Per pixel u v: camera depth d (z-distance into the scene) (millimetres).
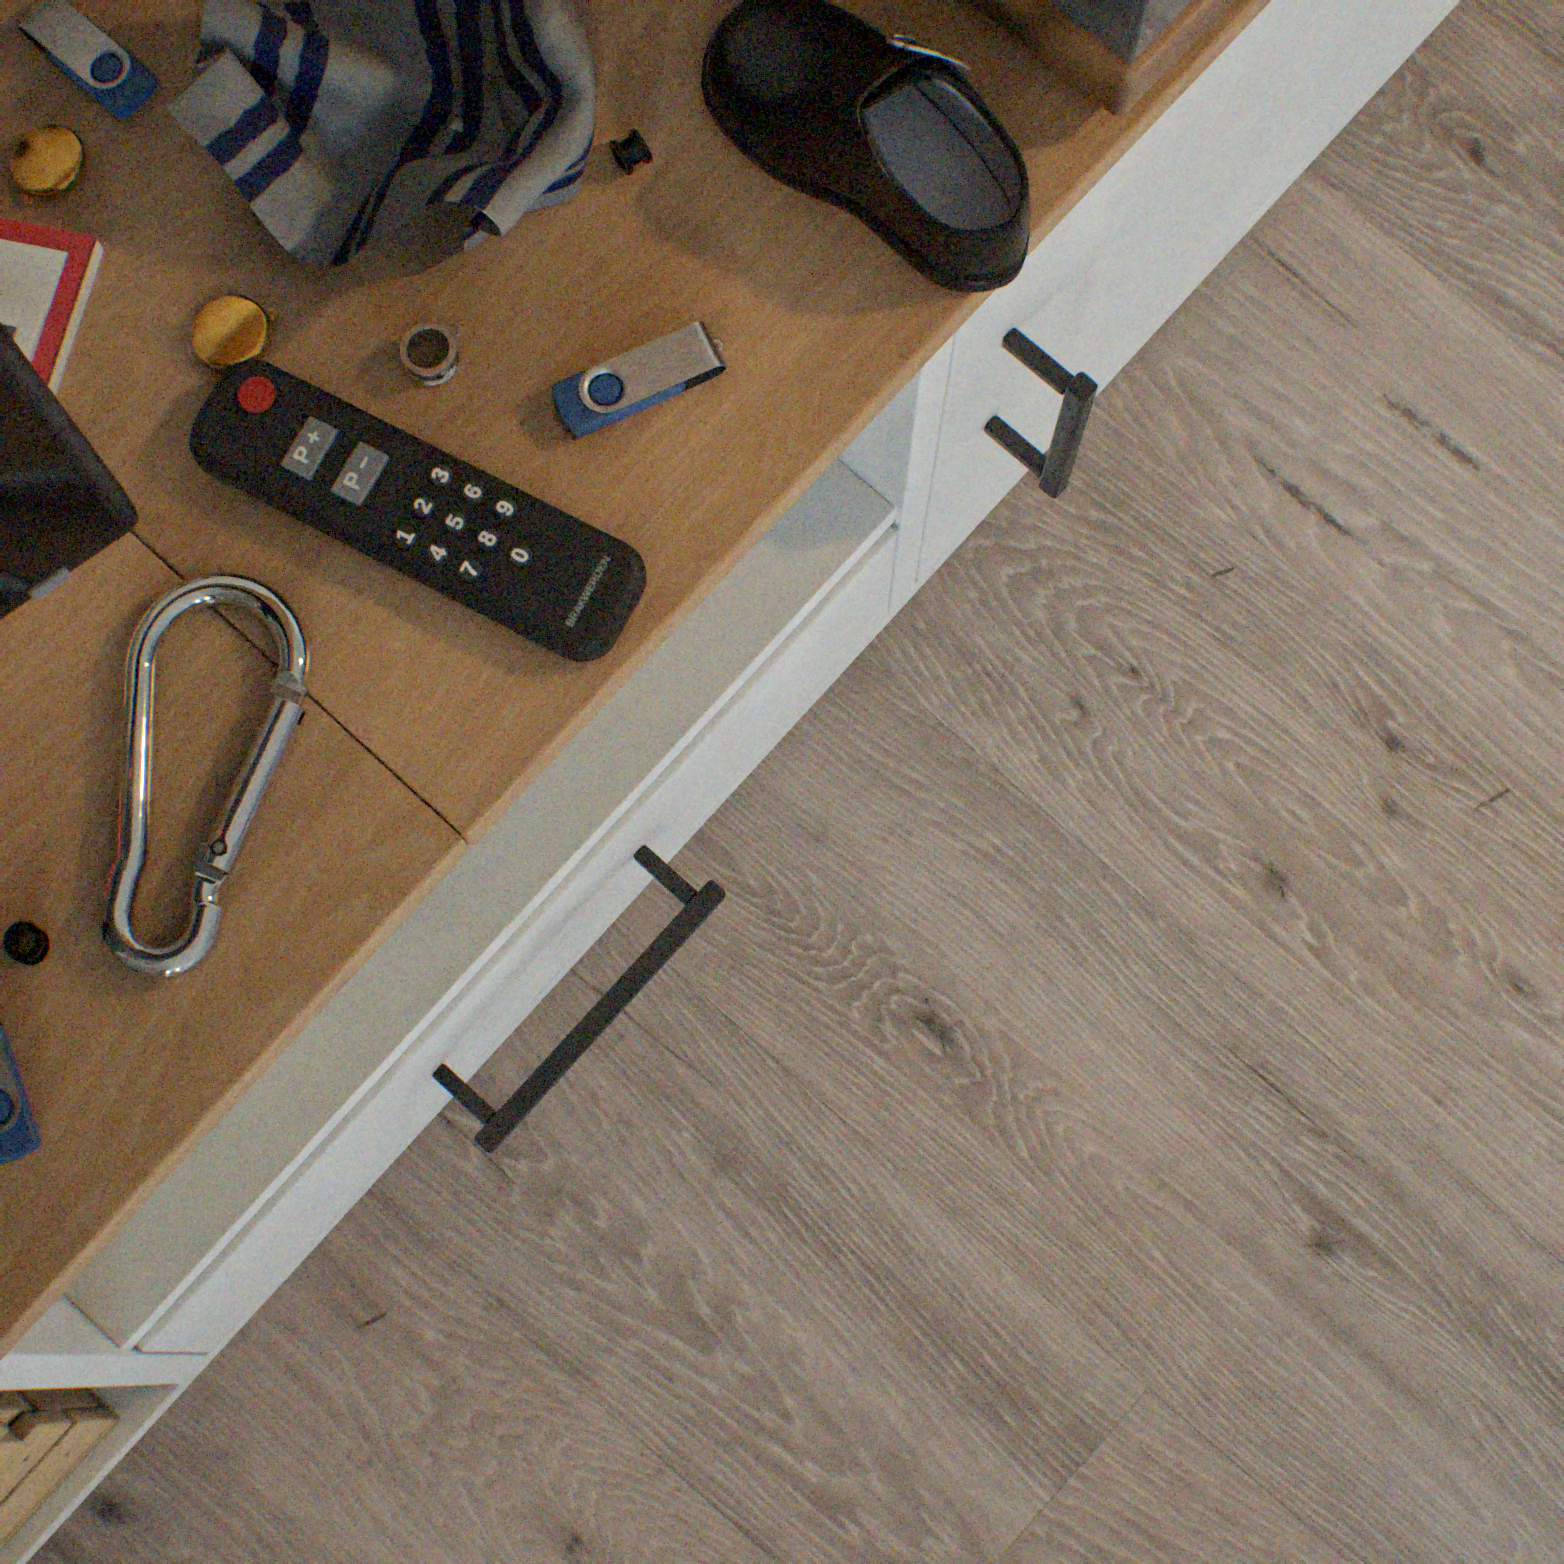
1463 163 1496
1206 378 1465
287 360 915
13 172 925
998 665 1428
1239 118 1103
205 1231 1055
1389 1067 1381
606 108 936
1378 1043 1384
